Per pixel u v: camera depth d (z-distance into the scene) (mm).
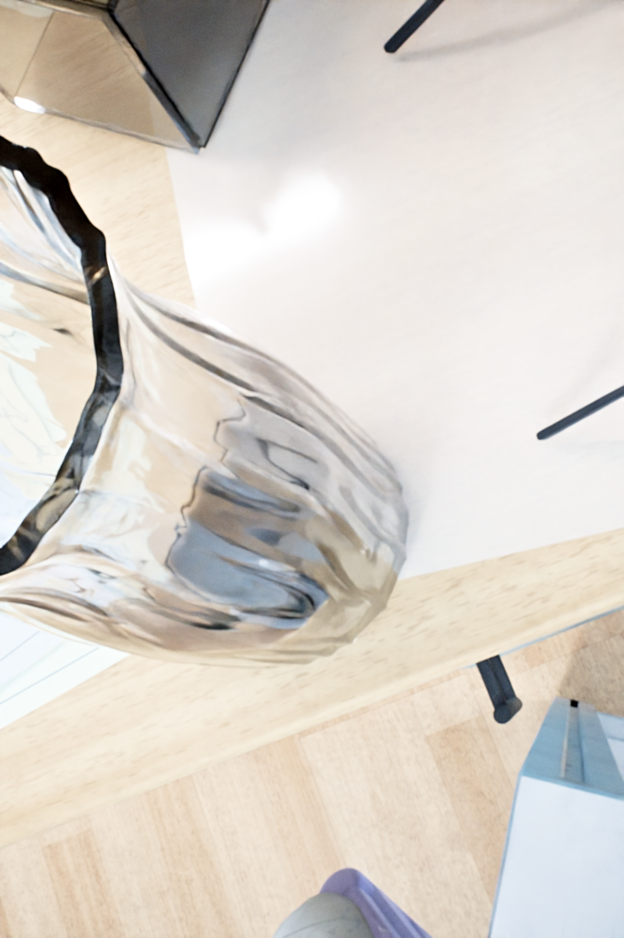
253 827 1177
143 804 1209
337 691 322
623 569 310
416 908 1124
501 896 381
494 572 318
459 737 1144
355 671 322
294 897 1154
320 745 1176
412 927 78
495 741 1135
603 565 311
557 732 612
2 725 344
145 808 1208
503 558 318
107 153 372
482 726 1141
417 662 319
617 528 312
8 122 384
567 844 380
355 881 79
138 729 334
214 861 1180
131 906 1192
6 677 344
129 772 332
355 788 1159
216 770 1197
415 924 81
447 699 1154
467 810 1130
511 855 383
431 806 1139
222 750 327
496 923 380
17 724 343
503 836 1117
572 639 1136
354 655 323
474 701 1147
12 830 338
